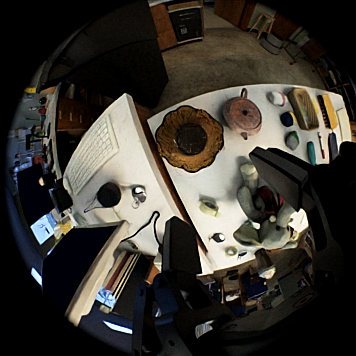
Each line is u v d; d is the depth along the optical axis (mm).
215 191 337
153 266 308
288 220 165
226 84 891
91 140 237
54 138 309
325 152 228
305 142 248
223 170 318
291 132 234
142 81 556
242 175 316
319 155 243
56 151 345
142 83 573
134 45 214
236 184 325
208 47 697
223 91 253
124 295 146
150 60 439
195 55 774
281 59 511
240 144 293
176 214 305
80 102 554
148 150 278
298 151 266
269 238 172
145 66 453
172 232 56
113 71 273
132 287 198
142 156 257
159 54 454
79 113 577
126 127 240
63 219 379
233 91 248
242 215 352
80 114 594
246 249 401
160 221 304
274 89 216
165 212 293
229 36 532
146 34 179
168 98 1004
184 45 705
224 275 1779
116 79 352
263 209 242
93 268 69
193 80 914
